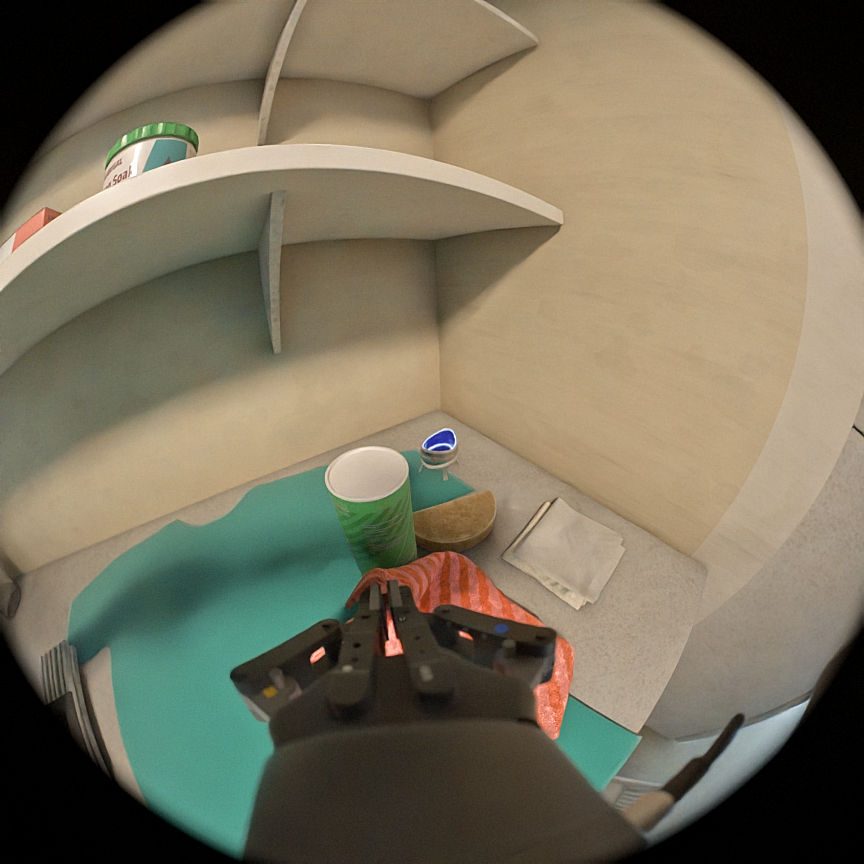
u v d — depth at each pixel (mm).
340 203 200
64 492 166
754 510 162
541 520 345
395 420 623
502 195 207
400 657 75
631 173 172
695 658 250
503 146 279
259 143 208
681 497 262
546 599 255
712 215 122
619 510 357
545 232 311
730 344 167
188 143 88
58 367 133
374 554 209
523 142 252
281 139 233
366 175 143
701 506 235
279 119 206
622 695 129
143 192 54
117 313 199
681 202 145
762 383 141
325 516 381
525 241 344
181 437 341
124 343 224
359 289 451
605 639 193
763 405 145
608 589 248
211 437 379
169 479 341
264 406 427
